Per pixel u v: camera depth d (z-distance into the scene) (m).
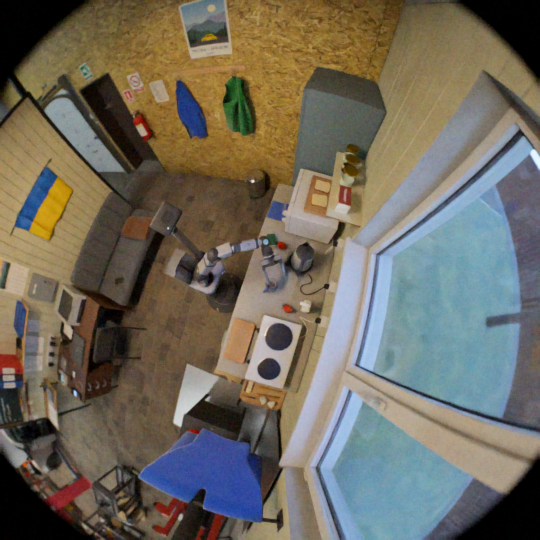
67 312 1.226
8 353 0.515
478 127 0.211
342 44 0.668
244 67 1.023
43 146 0.656
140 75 1.025
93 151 2.231
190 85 1.235
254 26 0.640
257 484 0.576
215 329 2.142
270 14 0.527
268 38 0.741
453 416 0.205
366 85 0.823
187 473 0.522
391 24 0.361
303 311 1.247
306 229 1.353
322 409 0.827
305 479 0.579
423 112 0.373
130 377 1.924
